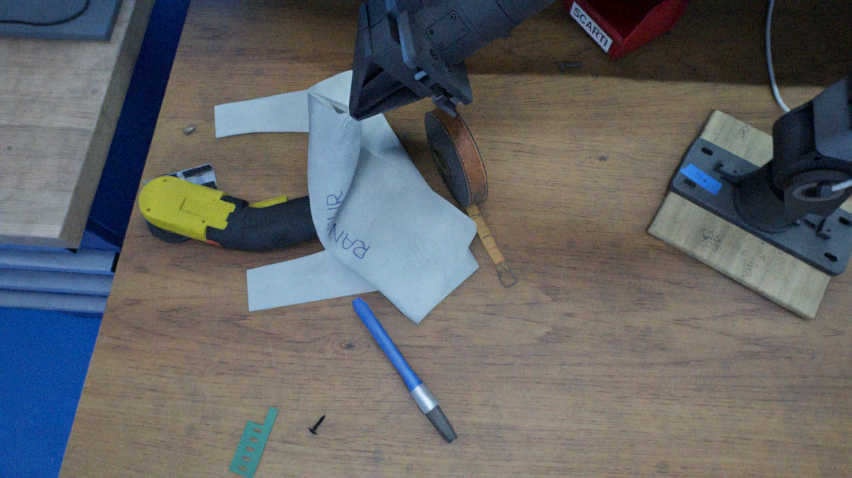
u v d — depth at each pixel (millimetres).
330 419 534
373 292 578
